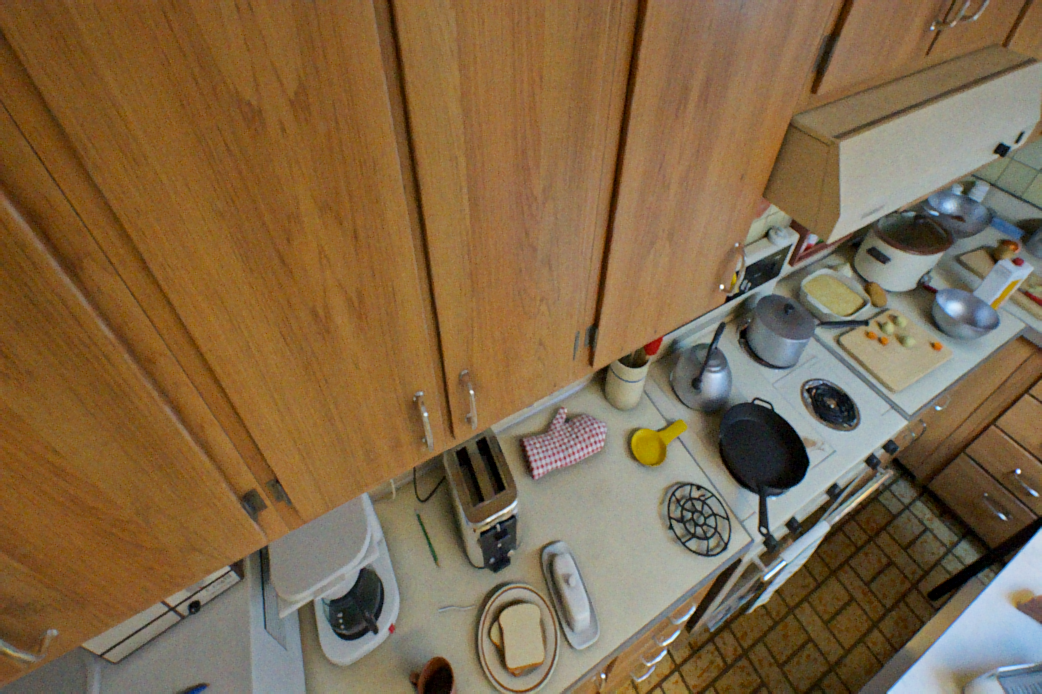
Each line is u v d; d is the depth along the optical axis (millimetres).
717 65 639
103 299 433
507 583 1150
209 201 418
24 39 311
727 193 822
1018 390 1814
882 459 1962
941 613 1752
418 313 615
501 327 714
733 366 1601
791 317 1548
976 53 1021
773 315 1557
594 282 796
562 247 684
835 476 1340
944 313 1633
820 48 753
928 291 1828
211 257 445
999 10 948
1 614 547
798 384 1551
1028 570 1250
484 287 650
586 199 655
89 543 554
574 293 759
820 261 1949
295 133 422
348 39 402
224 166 408
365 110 441
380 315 585
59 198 378
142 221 401
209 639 804
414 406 713
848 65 792
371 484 766
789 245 1621
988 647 1138
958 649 1136
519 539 1177
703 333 1686
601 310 828
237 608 834
